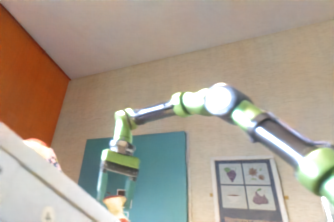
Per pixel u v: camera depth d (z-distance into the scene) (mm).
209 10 2880
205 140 2540
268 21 2789
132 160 848
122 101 3374
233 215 2070
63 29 3588
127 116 898
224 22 2924
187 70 3141
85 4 3242
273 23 2789
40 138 3466
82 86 3954
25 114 3396
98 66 3865
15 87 3398
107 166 843
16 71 3481
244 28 2908
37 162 399
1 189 349
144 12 3102
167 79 3214
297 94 2364
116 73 3742
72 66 4008
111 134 3154
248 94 2592
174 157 2540
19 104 3370
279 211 1943
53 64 4039
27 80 3576
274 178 2067
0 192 347
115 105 3394
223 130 2509
